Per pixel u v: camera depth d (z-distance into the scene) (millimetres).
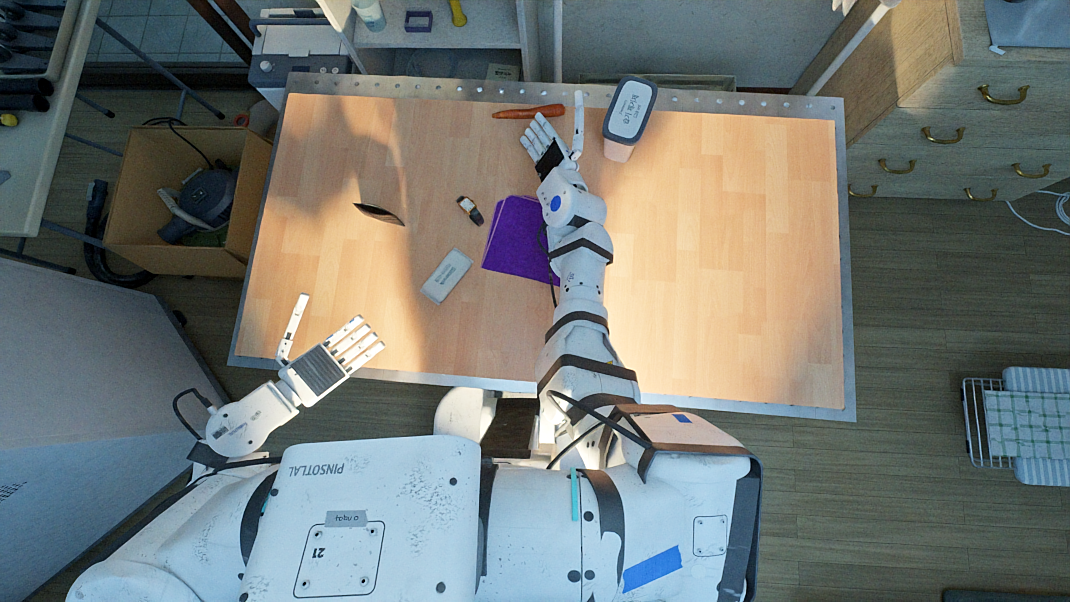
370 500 250
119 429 1157
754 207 978
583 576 322
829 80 1496
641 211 988
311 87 1088
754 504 368
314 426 1693
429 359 951
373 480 257
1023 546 1502
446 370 945
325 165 1047
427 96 1068
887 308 1669
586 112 1039
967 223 1713
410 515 243
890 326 1657
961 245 1699
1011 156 1371
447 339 957
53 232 1897
